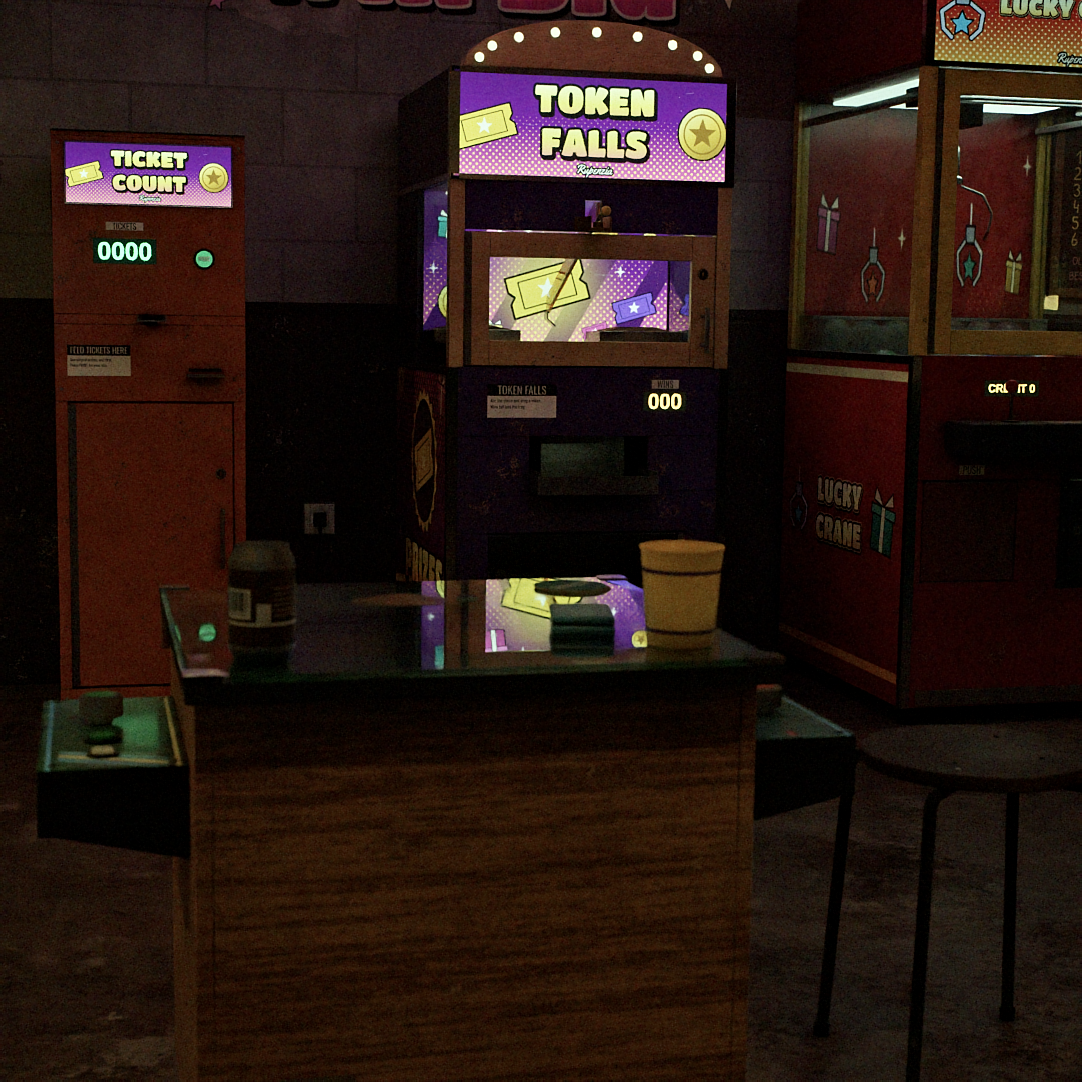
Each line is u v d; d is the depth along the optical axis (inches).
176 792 73.10
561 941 74.47
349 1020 72.72
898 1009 108.10
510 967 74.08
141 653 180.37
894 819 149.12
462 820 72.82
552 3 201.81
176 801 73.14
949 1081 97.99
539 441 176.61
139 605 179.75
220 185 176.35
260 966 71.57
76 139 172.88
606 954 75.02
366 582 204.86
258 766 70.57
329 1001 72.42
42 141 190.82
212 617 82.63
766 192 210.48
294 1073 72.44
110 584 178.83
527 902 73.91
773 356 213.15
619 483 172.68
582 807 73.98
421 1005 73.37
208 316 177.84
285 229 197.92
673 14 205.23
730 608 215.74
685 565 74.12
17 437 193.89
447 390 171.12
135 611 179.73
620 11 203.75
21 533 195.21
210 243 177.03
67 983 110.30
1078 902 128.51
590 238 172.80
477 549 173.81
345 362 201.26
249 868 70.98
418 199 185.77
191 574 180.60
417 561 188.85
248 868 70.97
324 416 201.44
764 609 216.79
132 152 174.02
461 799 72.70
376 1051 73.15
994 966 115.53
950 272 177.79
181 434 178.69
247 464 200.06
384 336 201.94
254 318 198.30
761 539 215.60
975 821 148.88
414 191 187.73
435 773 72.31
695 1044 76.49
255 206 196.86
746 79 208.23
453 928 73.29
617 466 180.70
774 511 215.56
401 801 72.12
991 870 135.68
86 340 175.36
